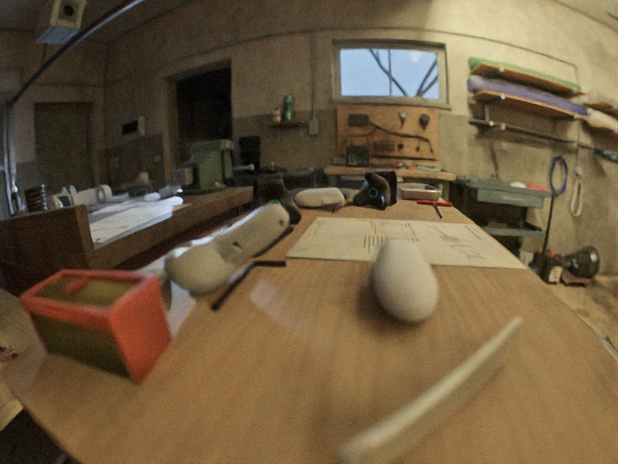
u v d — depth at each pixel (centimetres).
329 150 227.6
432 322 19.5
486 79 159.8
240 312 21.4
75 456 7.6
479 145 199.7
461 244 36.0
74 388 11.6
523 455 8.3
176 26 197.9
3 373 10.1
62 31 32.4
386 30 177.4
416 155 211.3
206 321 20.1
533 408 10.6
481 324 18.6
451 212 57.2
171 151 266.0
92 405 10.8
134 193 93.3
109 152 266.8
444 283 25.4
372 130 210.7
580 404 9.7
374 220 48.7
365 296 23.6
